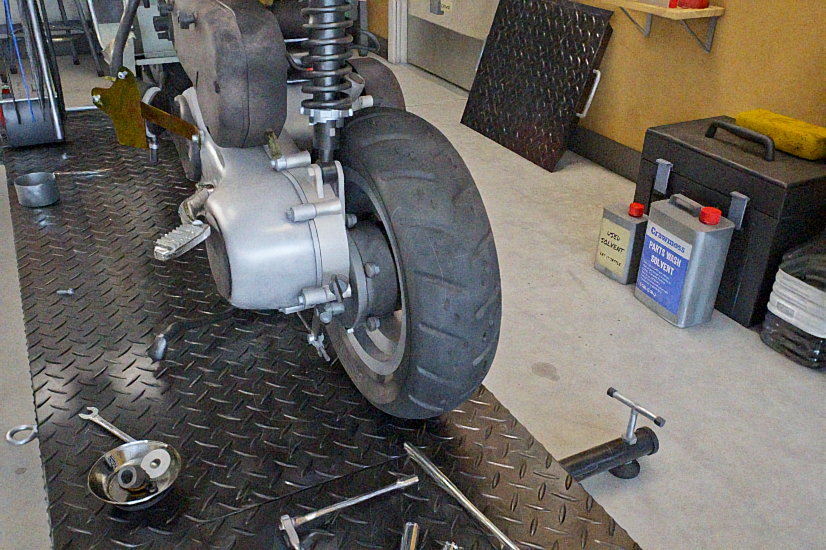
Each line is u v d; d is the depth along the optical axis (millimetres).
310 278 920
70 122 2212
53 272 1418
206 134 1036
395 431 1042
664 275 1643
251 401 1093
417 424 1056
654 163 1790
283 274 902
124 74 1054
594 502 933
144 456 957
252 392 1109
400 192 832
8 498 1171
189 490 937
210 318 1226
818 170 1551
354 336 1080
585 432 1333
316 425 1050
